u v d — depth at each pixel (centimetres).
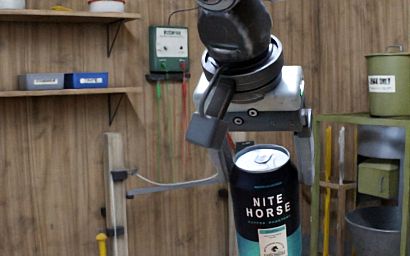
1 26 221.5
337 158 328.2
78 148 247.0
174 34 264.3
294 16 322.2
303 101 36.7
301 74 34.8
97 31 248.7
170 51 263.7
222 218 299.2
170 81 274.0
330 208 335.9
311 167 38.3
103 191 255.8
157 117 270.9
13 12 201.7
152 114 269.1
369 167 239.4
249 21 30.7
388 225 270.0
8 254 229.0
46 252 239.9
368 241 235.3
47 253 240.2
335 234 332.6
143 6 262.0
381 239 229.8
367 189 241.3
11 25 224.1
